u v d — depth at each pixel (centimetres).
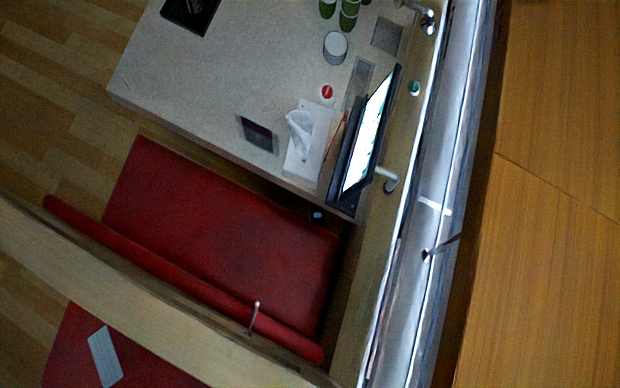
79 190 182.7
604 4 68.1
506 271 52.9
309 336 132.4
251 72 125.0
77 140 189.2
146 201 140.3
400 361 73.9
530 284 52.7
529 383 49.2
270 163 117.5
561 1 66.8
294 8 132.4
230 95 122.5
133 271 89.4
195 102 121.1
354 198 92.8
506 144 58.0
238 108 121.5
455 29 94.5
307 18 131.6
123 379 125.0
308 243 140.2
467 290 52.9
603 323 51.8
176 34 127.1
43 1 209.9
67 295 53.4
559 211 55.8
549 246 54.3
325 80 125.9
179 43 126.3
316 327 133.1
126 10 210.4
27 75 197.0
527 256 53.7
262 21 130.2
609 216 56.2
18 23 205.4
